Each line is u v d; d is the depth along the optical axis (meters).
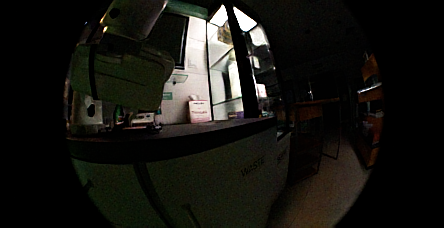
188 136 0.141
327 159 0.831
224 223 0.144
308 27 1.285
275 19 1.386
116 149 0.071
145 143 0.102
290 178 0.822
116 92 0.077
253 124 0.236
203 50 0.744
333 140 1.241
